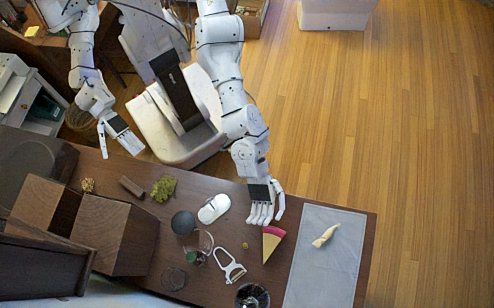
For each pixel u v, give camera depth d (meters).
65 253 0.577
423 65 2.205
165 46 1.066
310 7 2.090
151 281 0.974
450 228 1.741
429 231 1.742
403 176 1.880
